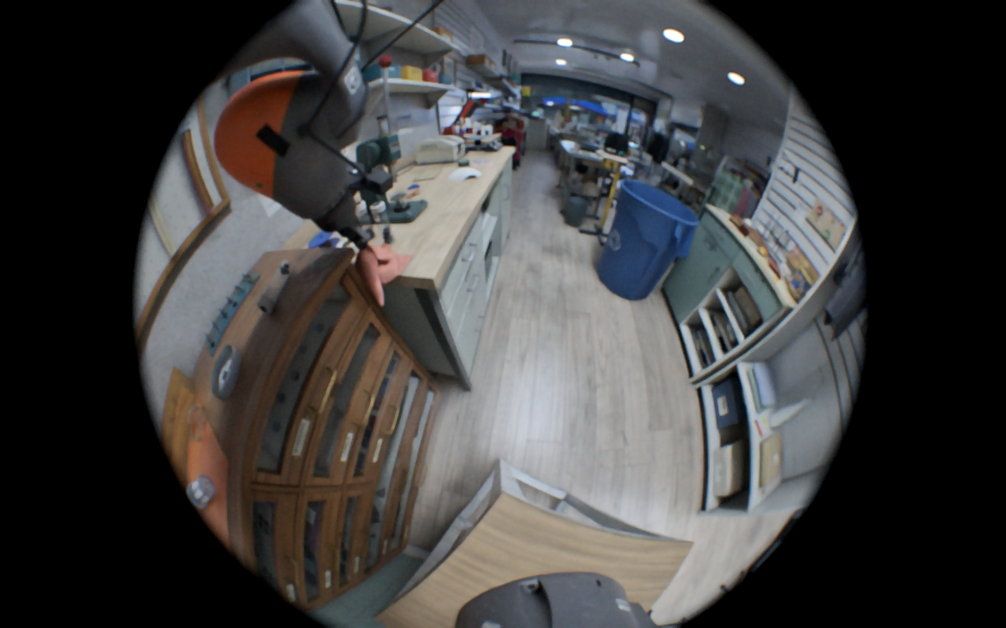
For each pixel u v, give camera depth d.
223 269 0.208
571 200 2.057
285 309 0.219
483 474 0.789
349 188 0.211
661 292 1.537
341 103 0.083
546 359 1.185
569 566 0.110
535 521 0.165
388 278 0.388
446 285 0.544
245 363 0.150
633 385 1.052
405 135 0.905
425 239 0.464
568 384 1.085
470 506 0.594
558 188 2.900
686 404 0.920
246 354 0.159
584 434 0.902
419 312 0.567
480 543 0.143
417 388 0.717
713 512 0.317
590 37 1.120
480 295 1.023
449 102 1.194
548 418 0.970
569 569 0.106
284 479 0.128
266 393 0.141
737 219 0.743
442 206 0.578
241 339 0.173
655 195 1.223
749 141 1.140
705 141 2.206
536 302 1.452
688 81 1.136
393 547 0.385
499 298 1.472
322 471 0.251
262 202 0.295
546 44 1.552
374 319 0.434
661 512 0.522
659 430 0.854
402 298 0.527
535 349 1.227
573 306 1.432
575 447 0.863
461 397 1.041
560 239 1.953
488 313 1.391
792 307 0.294
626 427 0.899
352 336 0.360
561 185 3.008
